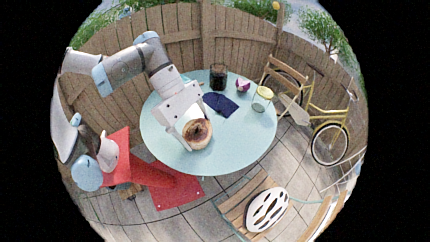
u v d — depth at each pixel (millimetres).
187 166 237
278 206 224
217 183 787
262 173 440
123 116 665
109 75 86
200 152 263
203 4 350
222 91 435
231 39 738
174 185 738
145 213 520
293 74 525
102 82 83
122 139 276
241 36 719
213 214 596
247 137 290
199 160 248
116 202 485
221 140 286
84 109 335
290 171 778
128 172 207
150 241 283
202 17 435
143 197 632
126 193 545
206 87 455
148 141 278
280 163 859
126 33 295
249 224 226
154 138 286
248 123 324
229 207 342
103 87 84
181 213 589
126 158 234
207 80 500
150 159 905
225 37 697
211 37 645
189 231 468
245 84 383
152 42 131
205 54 677
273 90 1599
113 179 178
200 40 626
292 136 1064
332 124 506
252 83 496
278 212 209
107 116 548
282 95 1044
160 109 162
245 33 707
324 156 765
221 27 605
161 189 711
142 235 310
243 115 346
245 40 811
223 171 230
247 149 266
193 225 516
